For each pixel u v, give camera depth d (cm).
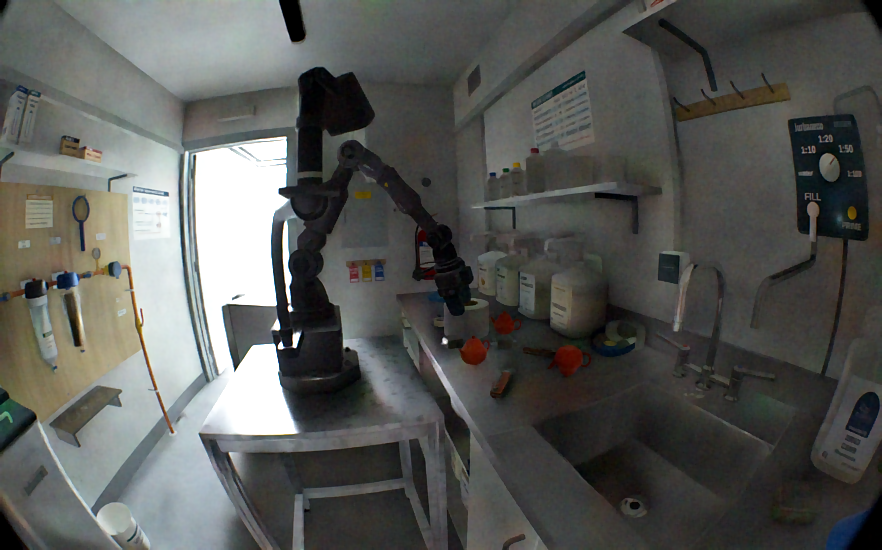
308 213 33.5
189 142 194.6
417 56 190.1
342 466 143.7
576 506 31.0
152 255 160.5
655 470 48.4
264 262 532.8
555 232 130.2
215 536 76.1
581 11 86.6
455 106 244.3
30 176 43.2
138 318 128.8
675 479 43.3
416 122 242.0
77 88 61.2
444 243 71.2
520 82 141.8
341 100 32.1
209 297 236.7
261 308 161.8
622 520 26.2
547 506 32.2
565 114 112.2
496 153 180.0
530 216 149.8
